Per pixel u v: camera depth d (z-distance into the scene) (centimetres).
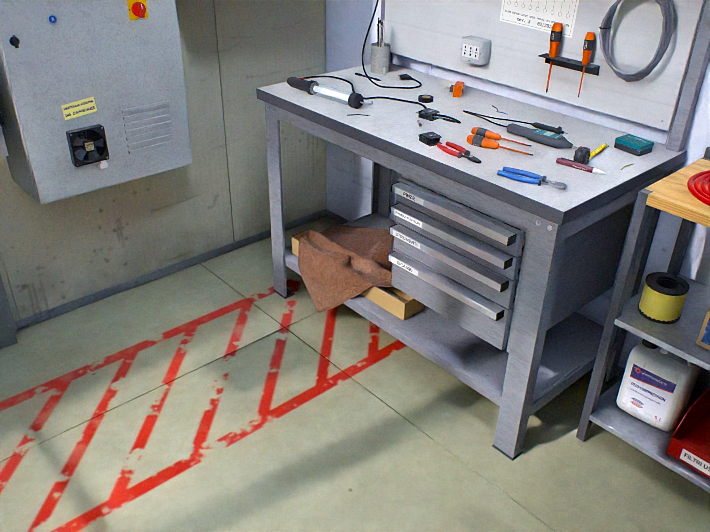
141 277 299.7
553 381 220.6
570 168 192.9
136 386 243.8
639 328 195.5
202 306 287.9
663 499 205.6
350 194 341.0
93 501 200.3
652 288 195.2
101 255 282.5
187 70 275.2
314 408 236.1
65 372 249.5
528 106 241.1
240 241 329.7
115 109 232.2
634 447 223.7
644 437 211.0
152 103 240.4
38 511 196.8
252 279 307.1
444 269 211.6
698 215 170.6
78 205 266.9
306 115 235.1
